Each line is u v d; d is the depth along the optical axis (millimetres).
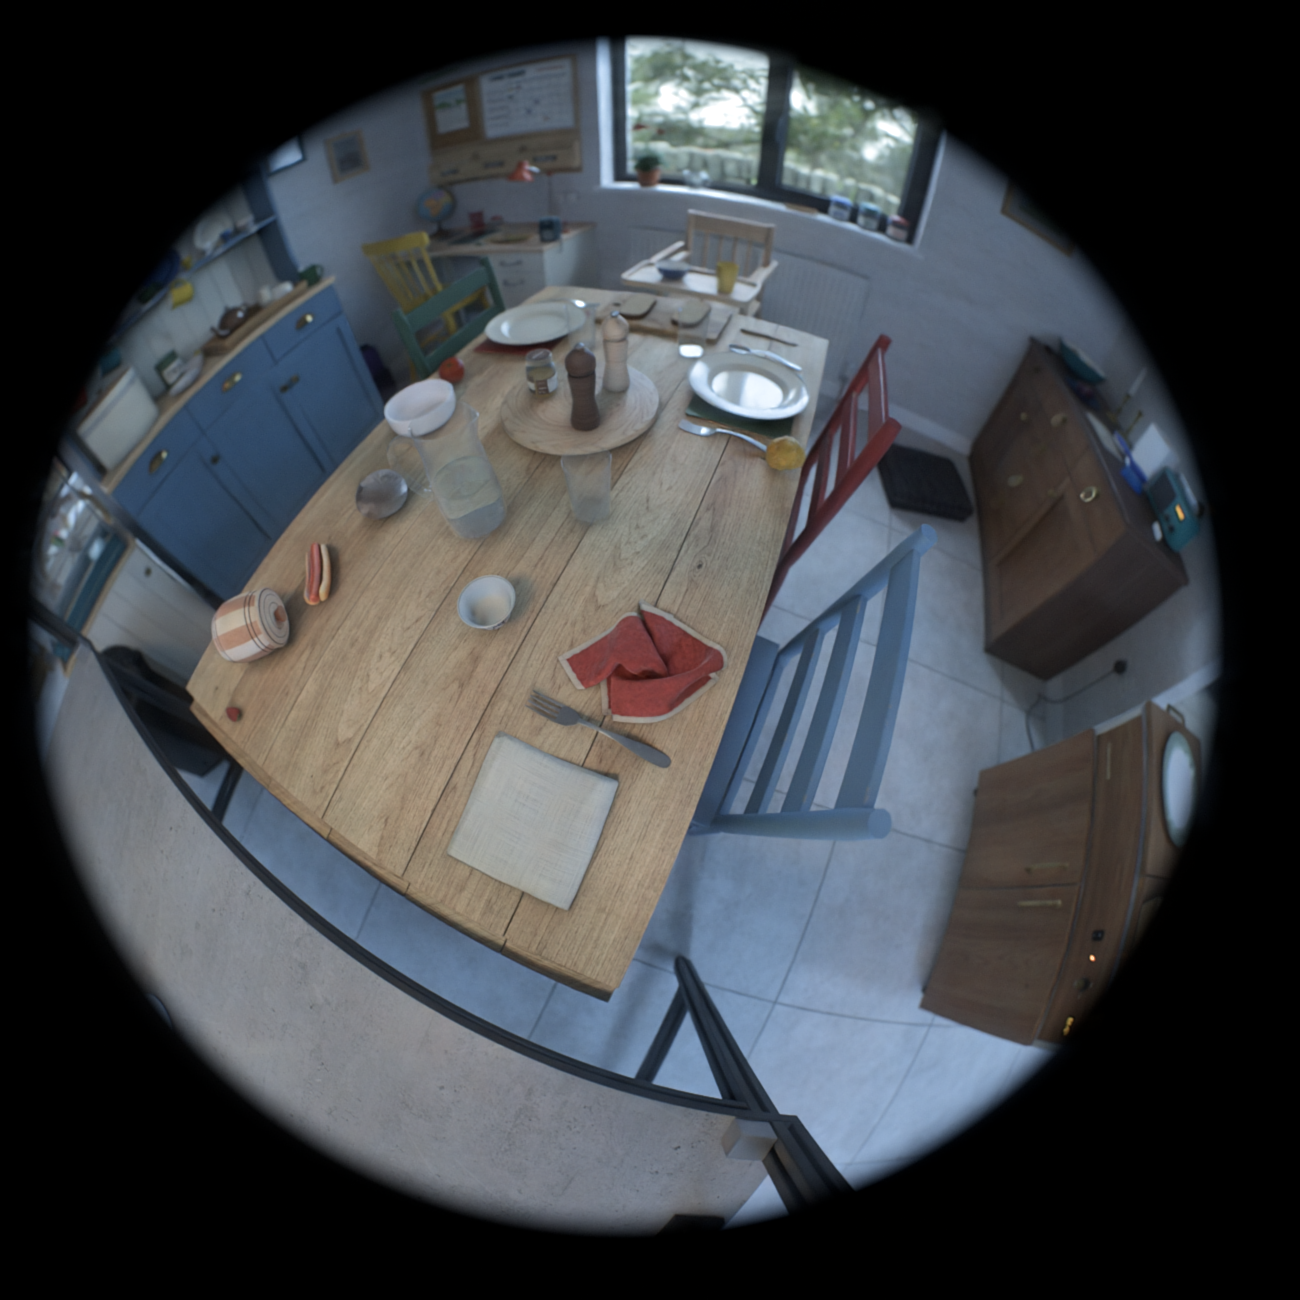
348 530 722
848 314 1586
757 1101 322
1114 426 913
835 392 2056
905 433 1977
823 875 1122
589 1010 969
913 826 1164
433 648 616
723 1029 546
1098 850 539
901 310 1499
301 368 1324
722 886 1124
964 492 1656
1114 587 845
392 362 2181
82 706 438
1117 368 899
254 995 293
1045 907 611
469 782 534
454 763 544
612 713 565
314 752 545
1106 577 845
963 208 897
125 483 788
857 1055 845
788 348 981
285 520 1578
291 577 681
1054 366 1050
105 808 363
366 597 657
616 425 768
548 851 490
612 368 772
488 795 522
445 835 503
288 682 592
